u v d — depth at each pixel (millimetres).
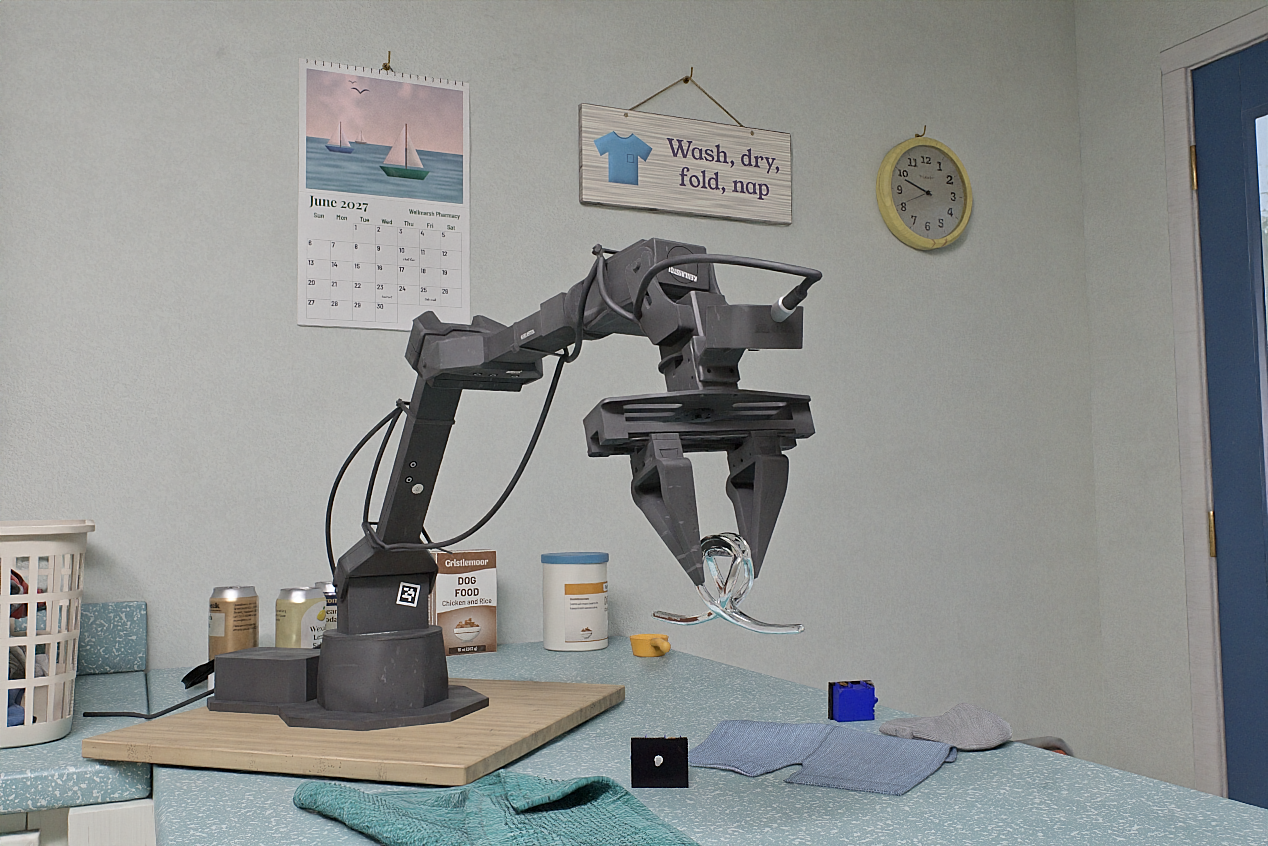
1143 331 2317
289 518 1711
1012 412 2343
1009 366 2348
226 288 1695
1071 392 2418
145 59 1669
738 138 2083
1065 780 911
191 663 1639
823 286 2161
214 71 1710
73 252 1610
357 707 1089
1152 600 2286
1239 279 2132
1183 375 2224
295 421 1725
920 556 2215
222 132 1709
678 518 666
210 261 1688
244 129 1723
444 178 1847
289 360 1727
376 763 925
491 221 1883
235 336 1696
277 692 1145
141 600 1616
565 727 1103
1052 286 2416
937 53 2324
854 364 2180
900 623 2184
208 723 1089
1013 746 1036
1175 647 2234
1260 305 2101
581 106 1951
